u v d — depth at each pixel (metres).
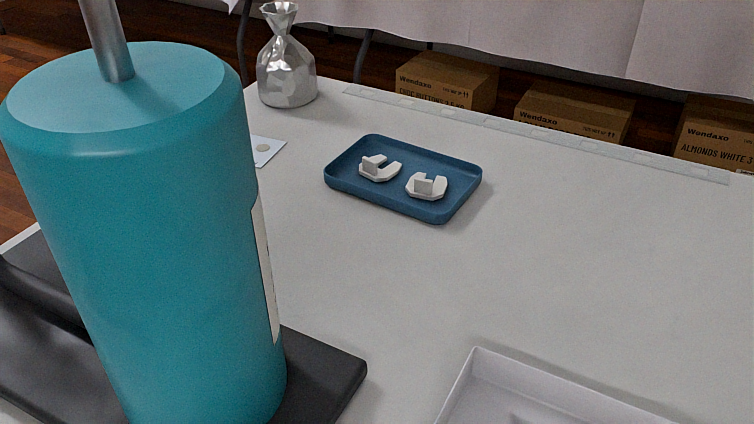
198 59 0.247
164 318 0.250
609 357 0.385
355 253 0.466
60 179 0.207
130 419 0.312
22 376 0.356
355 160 0.566
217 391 0.289
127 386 0.284
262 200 0.522
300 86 0.644
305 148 0.589
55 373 0.357
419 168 0.554
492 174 0.551
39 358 0.366
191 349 0.266
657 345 0.392
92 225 0.218
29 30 2.856
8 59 2.589
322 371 0.357
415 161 0.563
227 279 0.257
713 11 1.320
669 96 2.235
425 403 0.359
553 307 0.420
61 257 0.240
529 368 0.343
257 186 0.272
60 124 0.205
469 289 0.434
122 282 0.236
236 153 0.237
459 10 1.601
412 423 0.348
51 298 0.384
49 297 0.384
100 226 0.218
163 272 0.236
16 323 0.389
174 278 0.240
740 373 0.374
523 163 0.565
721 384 0.368
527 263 0.455
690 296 0.427
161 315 0.249
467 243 0.474
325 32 2.807
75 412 0.336
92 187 0.208
